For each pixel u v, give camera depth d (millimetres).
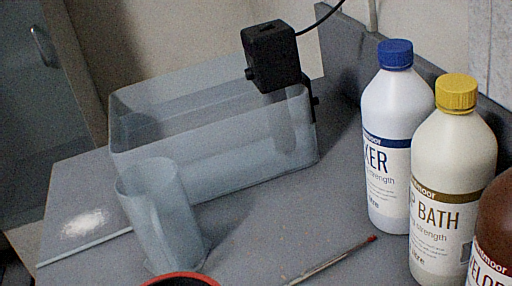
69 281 611
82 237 688
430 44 576
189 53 1544
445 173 387
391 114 469
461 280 458
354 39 758
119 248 650
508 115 450
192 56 1552
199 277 392
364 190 647
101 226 701
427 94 471
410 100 463
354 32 748
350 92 856
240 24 1541
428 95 472
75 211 749
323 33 890
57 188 821
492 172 392
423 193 418
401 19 627
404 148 486
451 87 371
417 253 469
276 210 652
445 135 385
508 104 451
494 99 473
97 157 885
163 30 1480
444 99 376
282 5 1168
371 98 486
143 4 1420
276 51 622
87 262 638
